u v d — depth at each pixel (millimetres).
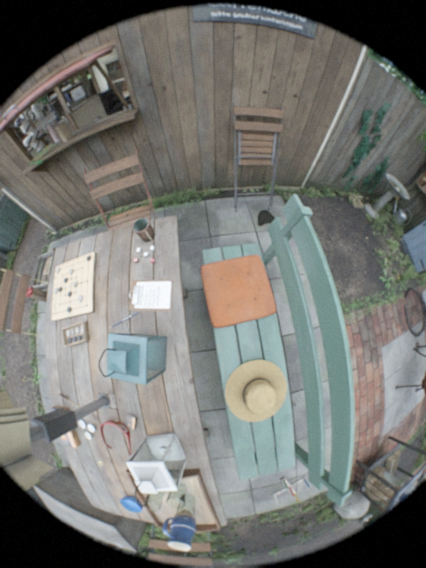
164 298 595
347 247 1530
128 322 571
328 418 1031
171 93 651
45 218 1295
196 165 1340
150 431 450
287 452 629
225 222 1573
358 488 540
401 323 1261
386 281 1418
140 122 809
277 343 827
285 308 1332
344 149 1119
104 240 678
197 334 1270
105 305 588
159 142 1027
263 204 1656
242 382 749
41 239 1581
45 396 999
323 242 1534
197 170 1400
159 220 704
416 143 658
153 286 608
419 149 706
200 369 1190
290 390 1135
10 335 1156
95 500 265
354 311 1320
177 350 547
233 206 1638
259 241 1515
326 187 1698
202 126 960
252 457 629
